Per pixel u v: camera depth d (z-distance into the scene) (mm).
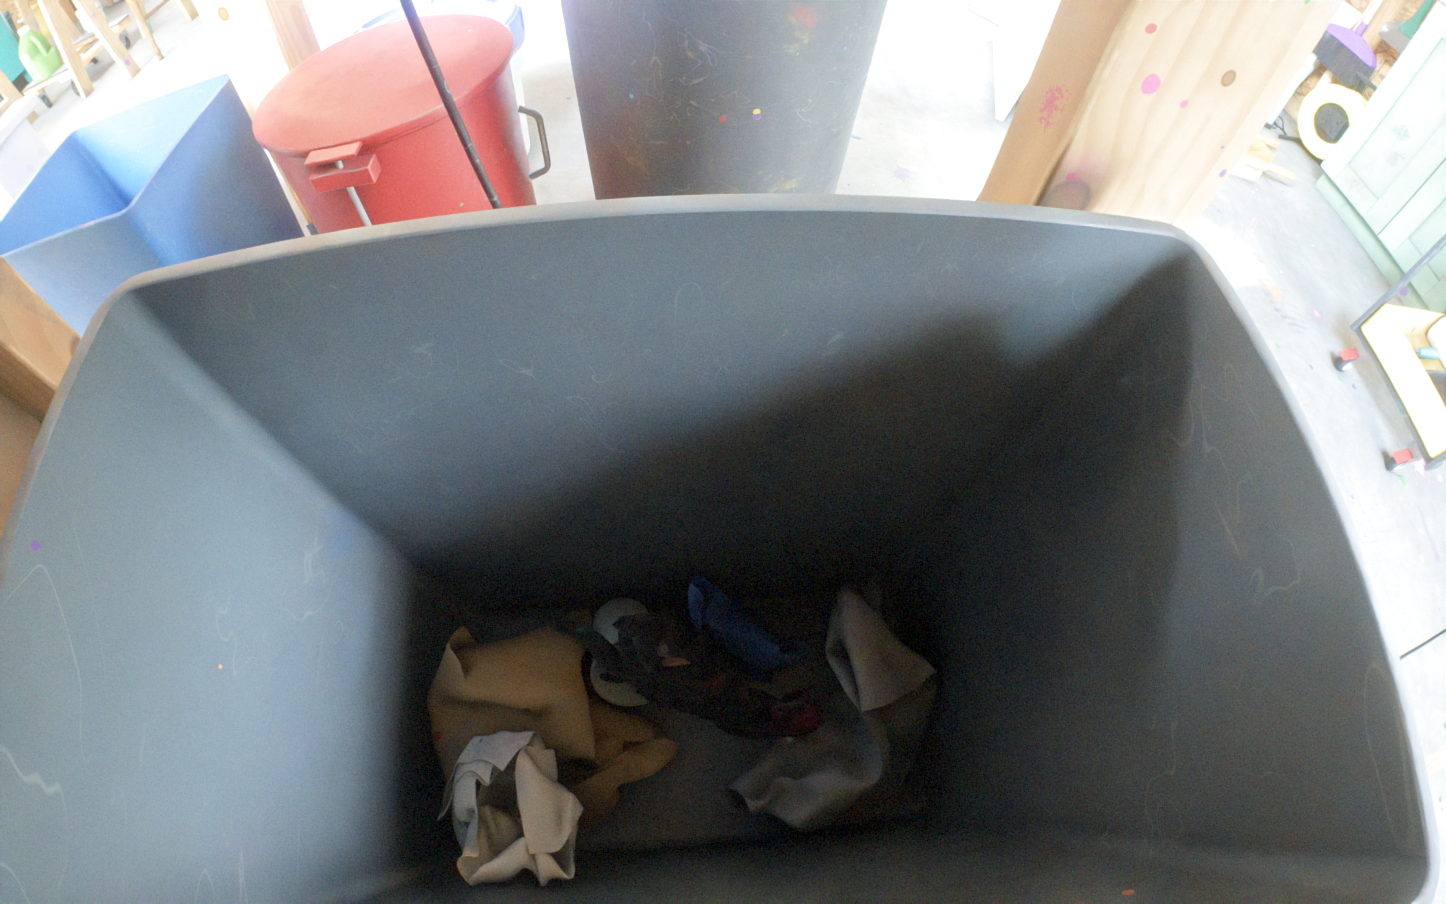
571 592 386
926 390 224
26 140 473
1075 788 214
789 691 396
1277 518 131
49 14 1028
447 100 293
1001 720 278
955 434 255
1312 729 111
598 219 145
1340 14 1192
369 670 271
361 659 265
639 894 240
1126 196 192
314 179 422
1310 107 1219
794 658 382
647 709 386
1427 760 495
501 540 306
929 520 337
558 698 311
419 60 453
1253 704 133
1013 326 194
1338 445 769
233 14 447
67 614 108
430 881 250
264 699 188
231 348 163
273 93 451
